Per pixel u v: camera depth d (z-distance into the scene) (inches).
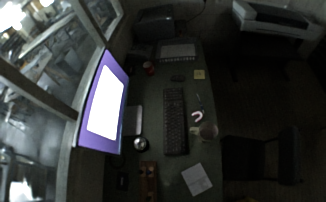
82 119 15.46
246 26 38.89
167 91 33.23
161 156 27.21
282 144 23.72
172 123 29.24
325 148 37.98
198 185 23.01
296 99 54.02
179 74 34.41
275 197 37.14
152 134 29.79
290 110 52.41
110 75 23.32
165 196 23.21
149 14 44.61
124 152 28.84
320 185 31.41
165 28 42.45
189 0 45.25
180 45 41.78
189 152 26.64
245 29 40.21
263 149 33.43
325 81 48.84
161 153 27.50
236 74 67.73
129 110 33.17
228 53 73.20
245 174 31.52
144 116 32.20
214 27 57.51
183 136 27.64
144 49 41.97
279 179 21.00
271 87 60.34
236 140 36.57
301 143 43.84
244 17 35.71
